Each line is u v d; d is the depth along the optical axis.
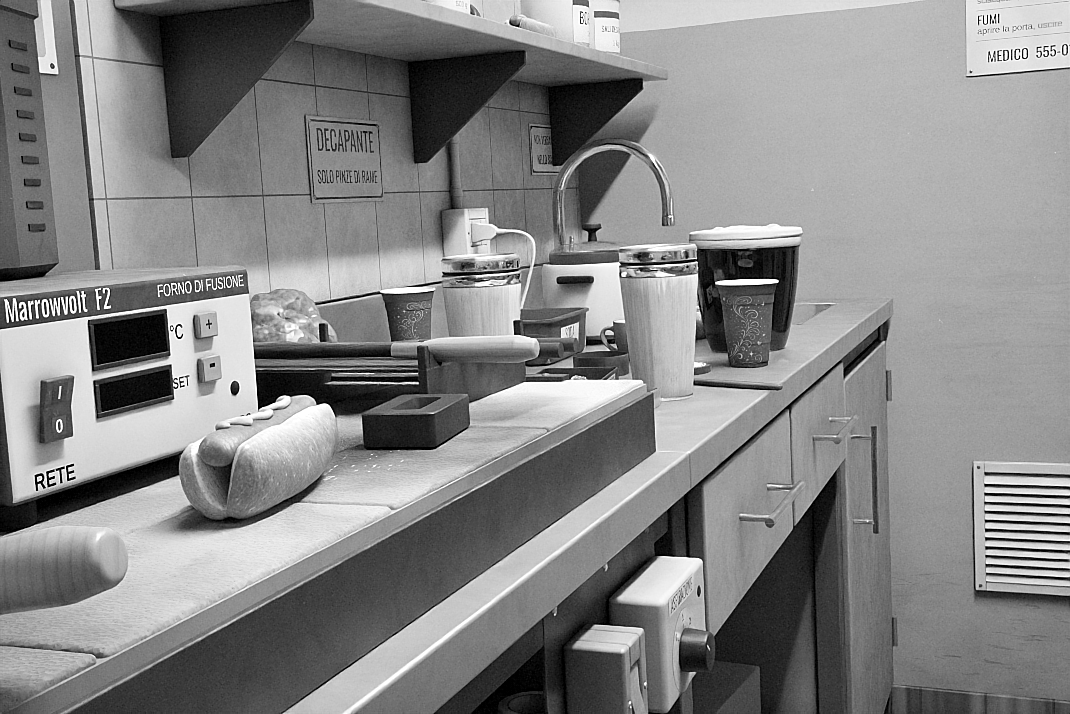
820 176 2.610
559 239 2.493
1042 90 2.440
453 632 0.688
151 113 1.474
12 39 0.799
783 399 1.527
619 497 0.974
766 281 1.686
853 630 2.106
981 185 2.501
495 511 0.810
